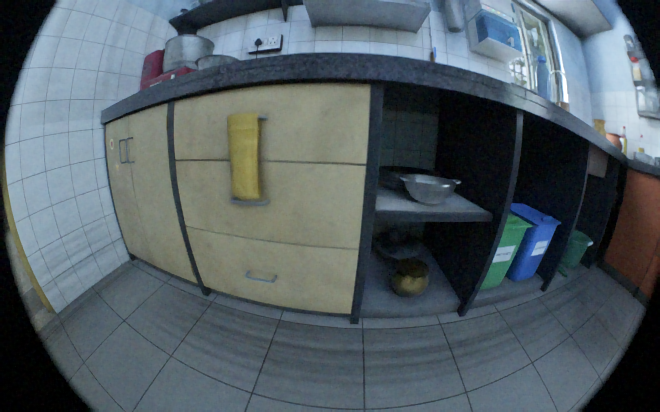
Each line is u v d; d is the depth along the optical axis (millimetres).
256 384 318
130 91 601
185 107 442
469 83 360
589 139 322
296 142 448
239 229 517
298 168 462
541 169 674
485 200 545
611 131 481
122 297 416
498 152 481
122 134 479
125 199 551
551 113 339
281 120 438
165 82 407
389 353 453
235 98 430
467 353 389
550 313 386
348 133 435
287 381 348
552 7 454
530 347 296
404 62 368
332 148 445
